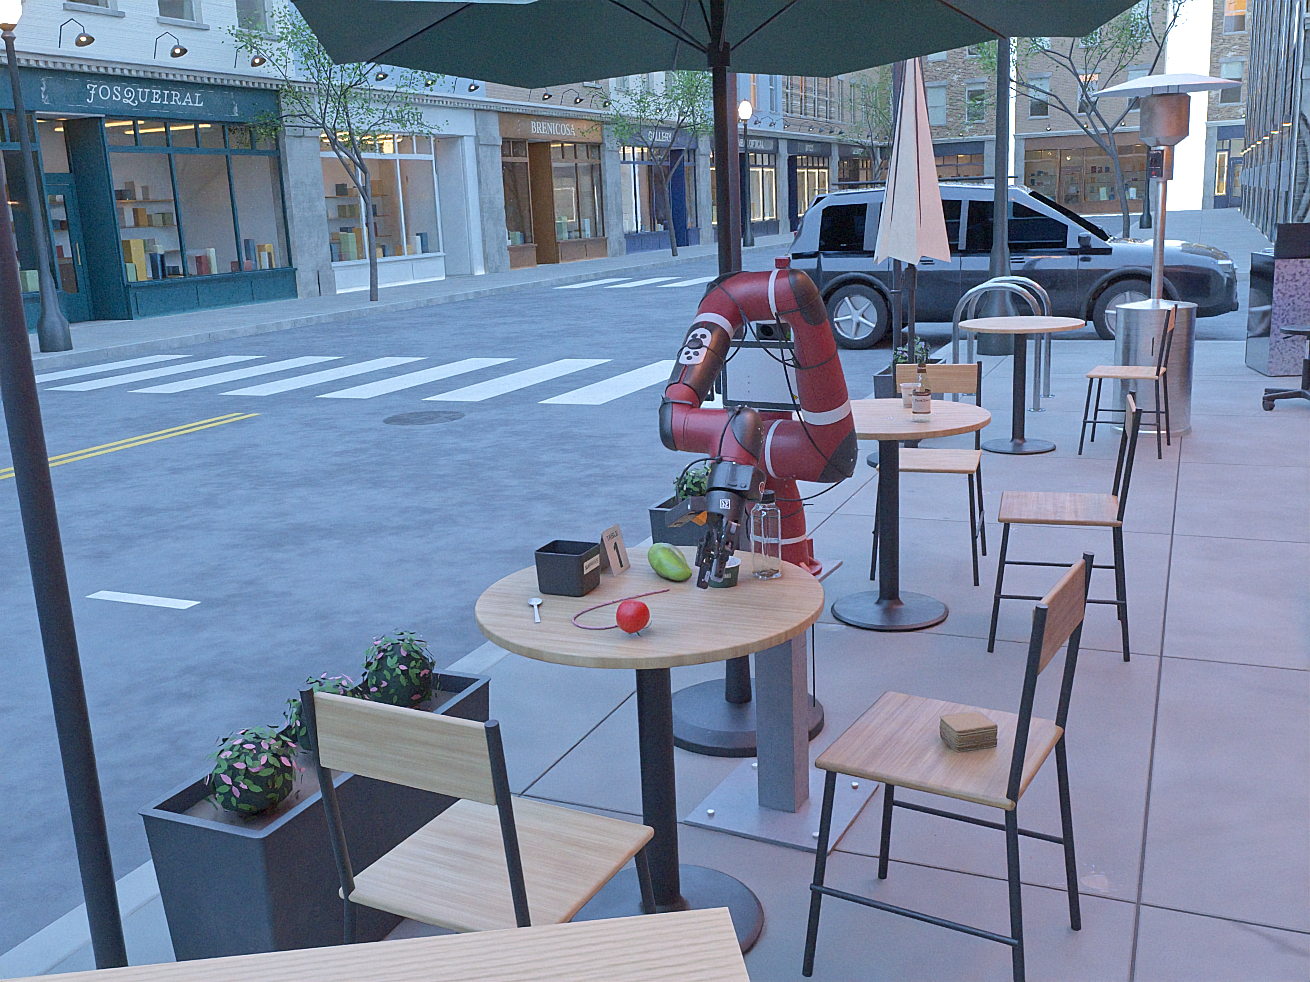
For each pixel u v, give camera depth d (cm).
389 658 278.4
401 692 278.1
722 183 325.6
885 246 659.2
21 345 207.5
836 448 265.3
